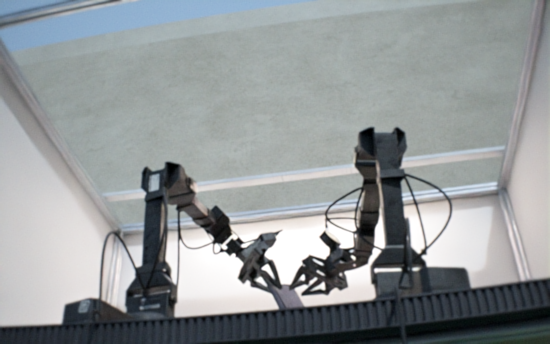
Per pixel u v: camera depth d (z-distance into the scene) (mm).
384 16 2962
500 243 2028
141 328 851
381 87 2674
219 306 2069
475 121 2476
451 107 2542
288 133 2597
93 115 2866
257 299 2062
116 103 2889
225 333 826
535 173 1758
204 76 2899
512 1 2898
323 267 1487
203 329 838
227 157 2571
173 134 2702
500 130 2427
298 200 2382
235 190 2460
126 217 2465
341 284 1509
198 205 1435
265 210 2242
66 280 1841
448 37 2804
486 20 2838
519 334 813
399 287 811
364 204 1343
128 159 2656
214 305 2074
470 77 2629
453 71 2666
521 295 786
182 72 2943
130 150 2687
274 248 2173
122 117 2823
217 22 3138
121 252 2258
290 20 3052
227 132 2656
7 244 1528
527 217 1893
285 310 832
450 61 2706
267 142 2585
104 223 2206
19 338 870
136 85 2943
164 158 2625
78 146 2757
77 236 1964
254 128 2645
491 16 2851
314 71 2800
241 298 2074
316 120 2616
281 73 2826
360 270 2063
